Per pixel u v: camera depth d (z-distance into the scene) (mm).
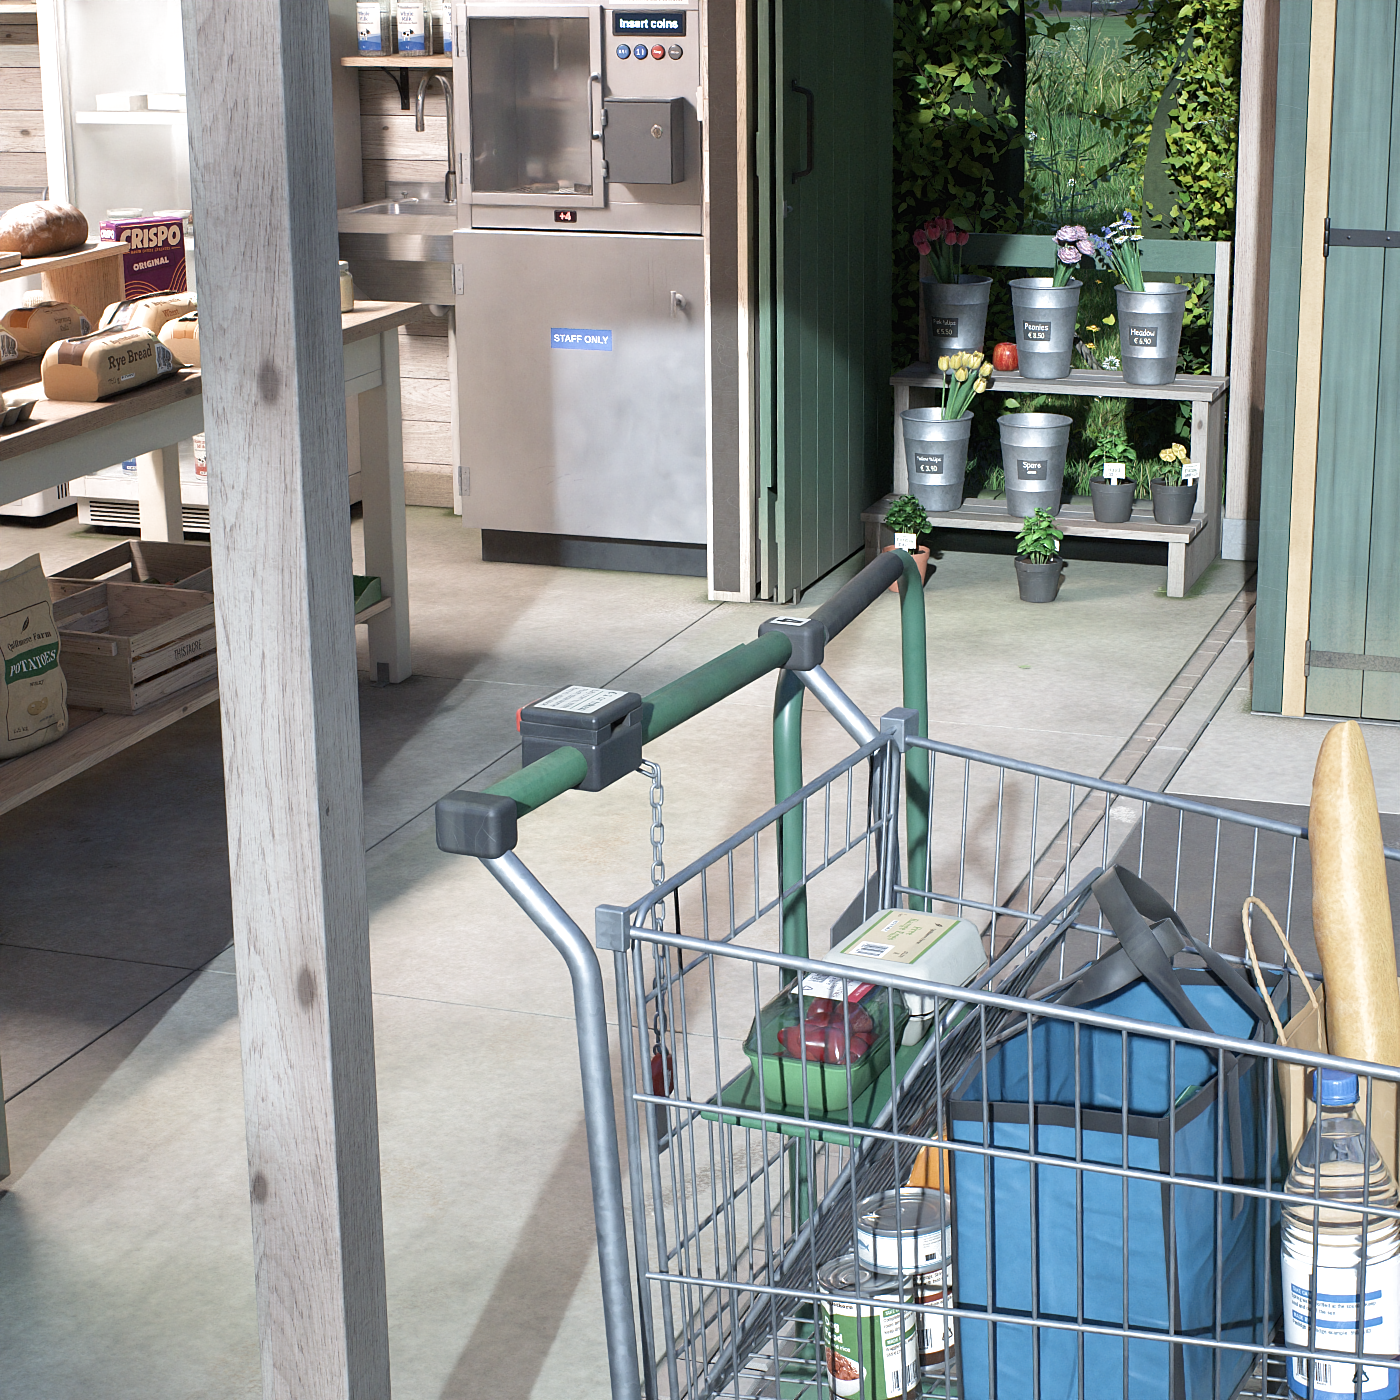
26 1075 4269
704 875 2222
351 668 2527
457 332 7206
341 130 7724
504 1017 4471
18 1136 4061
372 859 5194
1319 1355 2050
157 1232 3769
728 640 6645
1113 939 4783
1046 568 6916
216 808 5487
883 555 3083
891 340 7578
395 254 7514
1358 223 5701
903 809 5440
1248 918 2432
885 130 7368
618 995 2136
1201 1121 2135
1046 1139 2139
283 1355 2655
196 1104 4163
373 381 6099
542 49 7281
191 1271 3663
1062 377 7303
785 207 6657
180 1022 4463
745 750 5815
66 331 5587
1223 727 5955
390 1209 3830
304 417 2404
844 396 7224
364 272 7615
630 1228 3770
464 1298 3588
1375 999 2242
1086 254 7178
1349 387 5792
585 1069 2134
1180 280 8173
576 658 6507
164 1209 3834
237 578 2453
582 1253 3703
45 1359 3445
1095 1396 2168
